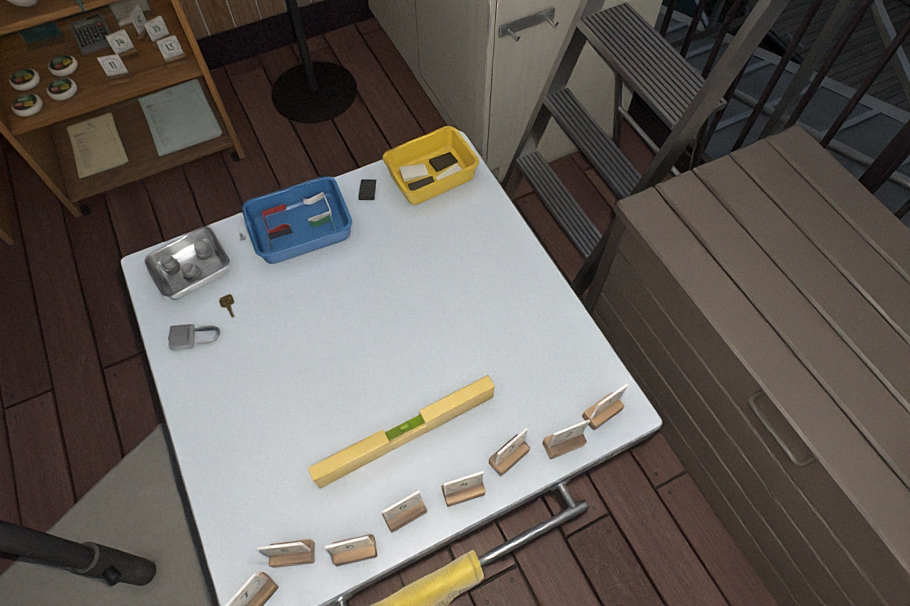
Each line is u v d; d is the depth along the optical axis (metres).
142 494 1.588
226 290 1.105
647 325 1.520
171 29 1.944
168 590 1.480
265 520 0.916
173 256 1.134
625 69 1.468
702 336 1.319
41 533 1.108
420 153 1.235
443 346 1.049
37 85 1.829
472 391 0.957
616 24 1.546
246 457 0.961
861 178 1.504
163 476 1.610
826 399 1.166
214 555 0.893
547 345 1.048
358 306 1.087
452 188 1.203
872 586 1.145
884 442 1.126
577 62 1.830
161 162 2.076
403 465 0.953
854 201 1.388
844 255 1.320
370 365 1.033
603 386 1.012
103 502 1.579
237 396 1.009
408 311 1.082
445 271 1.120
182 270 1.083
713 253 1.329
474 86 1.809
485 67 1.680
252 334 1.063
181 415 0.994
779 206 1.390
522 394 1.007
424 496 0.931
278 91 2.351
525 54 1.706
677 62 1.479
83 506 1.575
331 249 1.145
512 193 2.060
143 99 2.211
